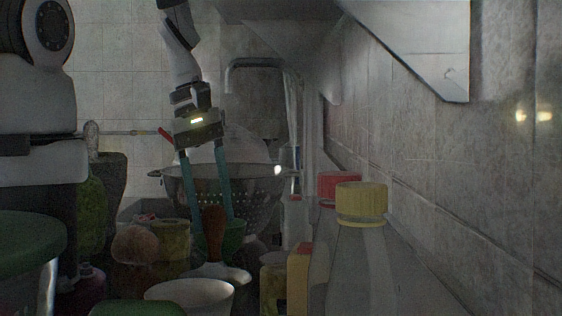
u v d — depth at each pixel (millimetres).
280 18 1256
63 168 679
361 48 981
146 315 521
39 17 673
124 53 3891
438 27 401
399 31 401
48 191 684
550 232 290
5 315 432
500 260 358
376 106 825
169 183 1162
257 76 3913
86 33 3881
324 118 1842
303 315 652
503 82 352
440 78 403
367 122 913
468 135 418
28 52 674
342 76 1290
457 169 444
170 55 937
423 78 403
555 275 285
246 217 1150
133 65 3896
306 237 1025
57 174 676
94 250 1067
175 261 1053
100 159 1208
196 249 1141
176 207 1174
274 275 742
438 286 426
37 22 671
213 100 3916
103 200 1054
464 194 428
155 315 521
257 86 3916
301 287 651
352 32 1108
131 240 994
